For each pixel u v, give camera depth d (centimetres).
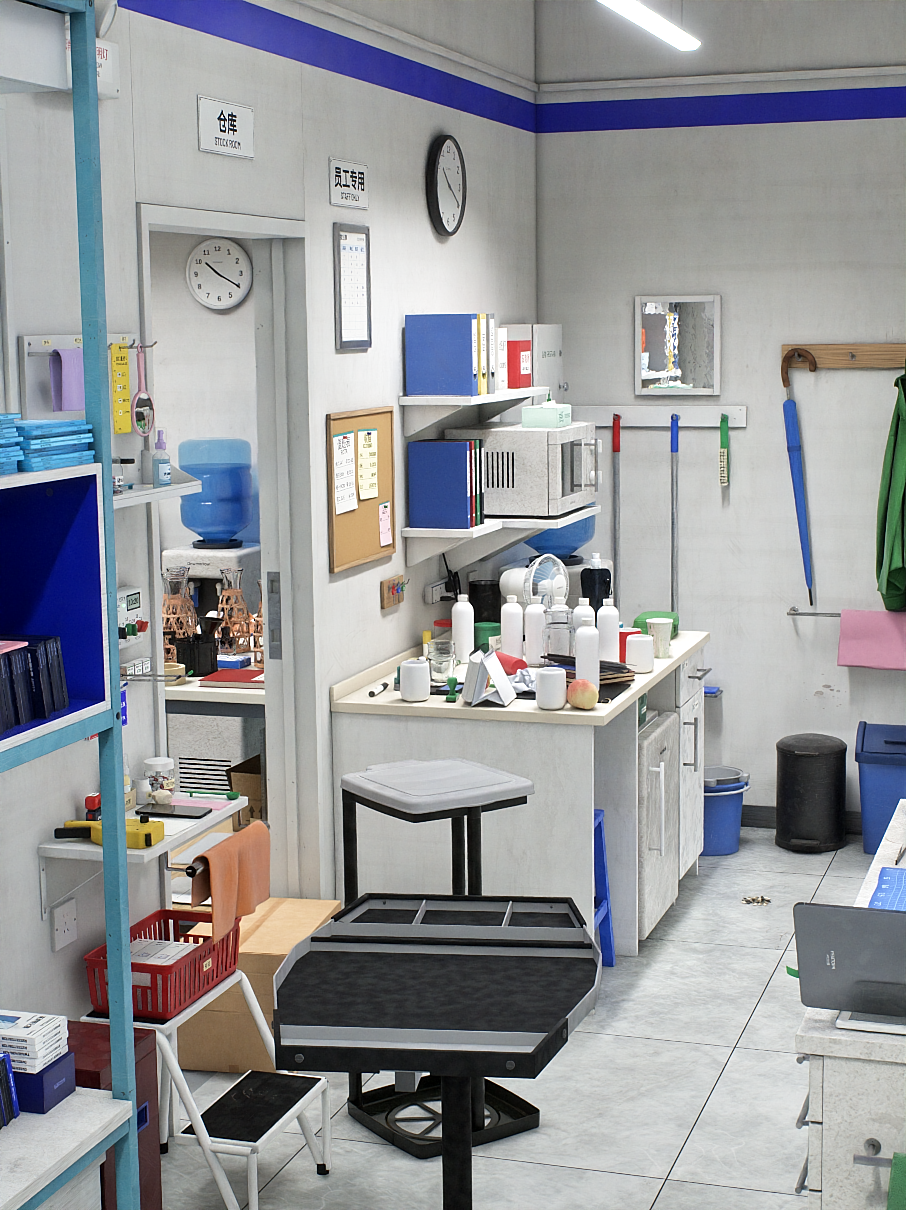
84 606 315.5
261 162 476.2
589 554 712.6
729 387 688.6
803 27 664.2
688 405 694.0
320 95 509.8
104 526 314.5
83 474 307.4
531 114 691.3
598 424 703.2
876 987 252.2
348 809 445.2
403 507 579.5
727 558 697.2
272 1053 424.1
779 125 671.1
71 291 391.8
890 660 675.8
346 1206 409.1
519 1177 421.8
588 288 699.2
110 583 316.4
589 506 639.0
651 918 574.1
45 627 318.2
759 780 704.8
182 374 752.4
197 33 441.2
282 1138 443.5
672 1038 501.8
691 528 699.7
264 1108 404.3
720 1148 435.1
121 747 321.7
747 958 563.4
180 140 434.9
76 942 402.1
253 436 746.8
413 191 579.0
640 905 566.3
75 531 314.1
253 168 471.9
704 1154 432.1
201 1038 482.8
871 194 664.9
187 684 556.7
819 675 692.9
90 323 310.3
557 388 686.1
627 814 561.3
